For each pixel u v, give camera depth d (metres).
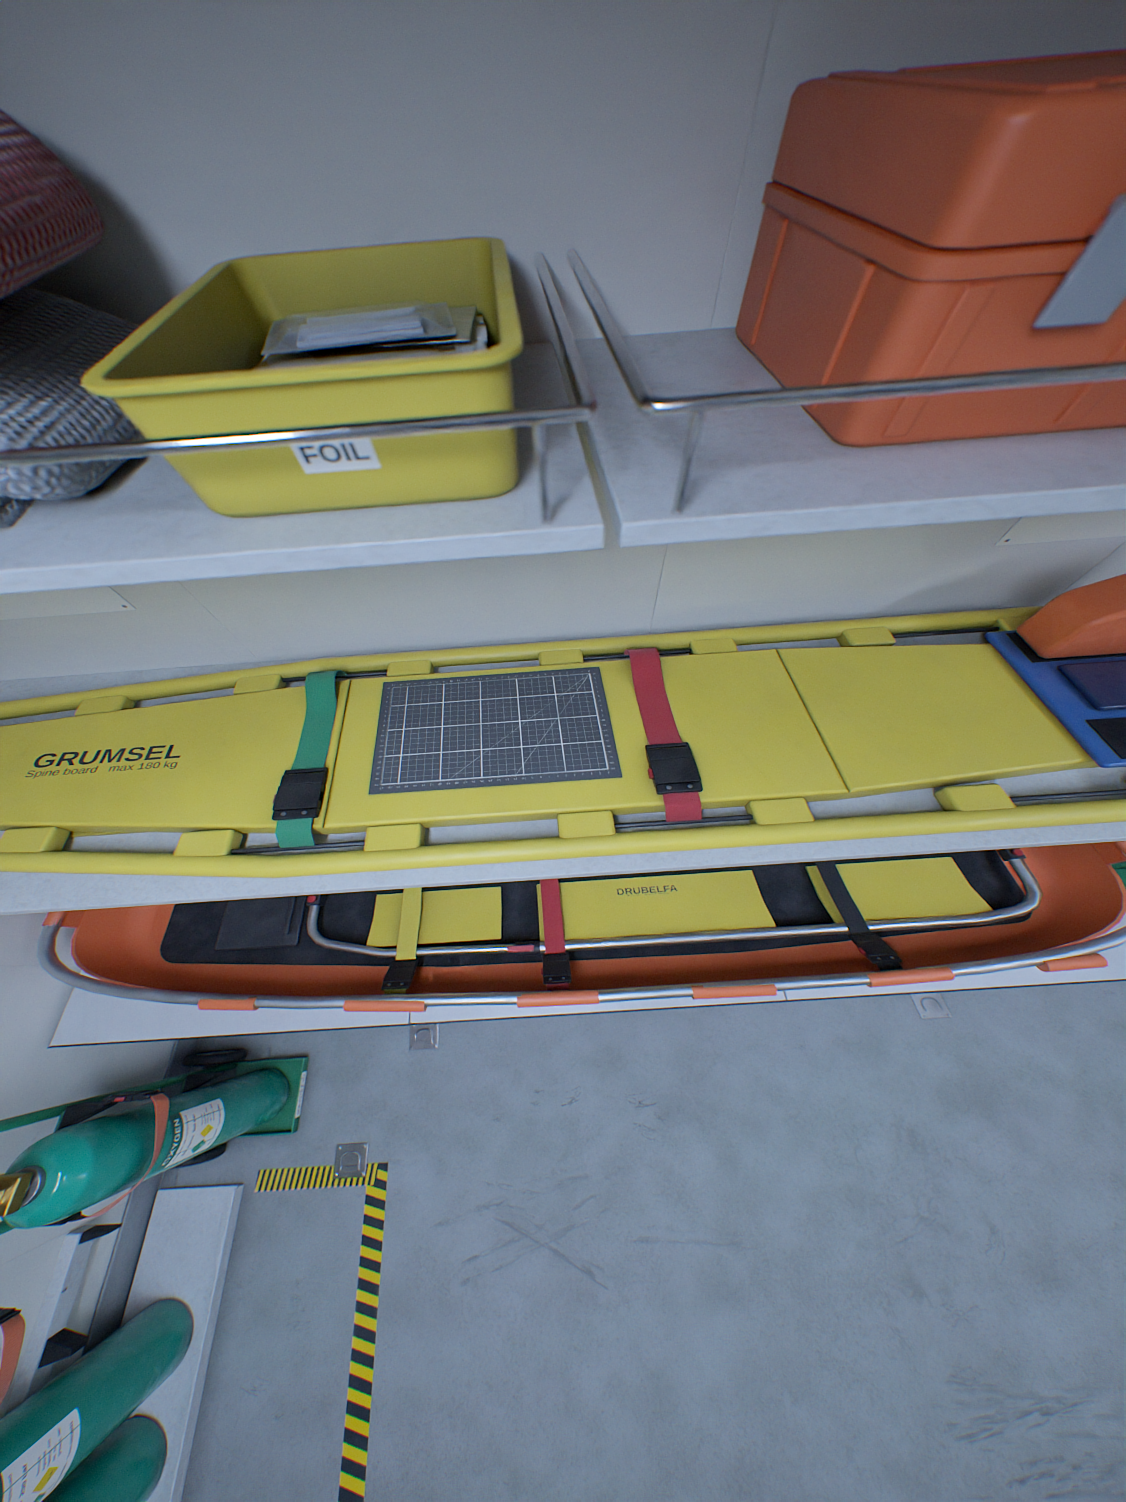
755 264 0.369
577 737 0.655
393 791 0.621
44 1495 0.822
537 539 0.275
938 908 1.076
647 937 1.053
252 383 0.219
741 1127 1.308
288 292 0.372
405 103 0.316
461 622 0.775
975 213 0.207
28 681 0.836
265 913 1.167
